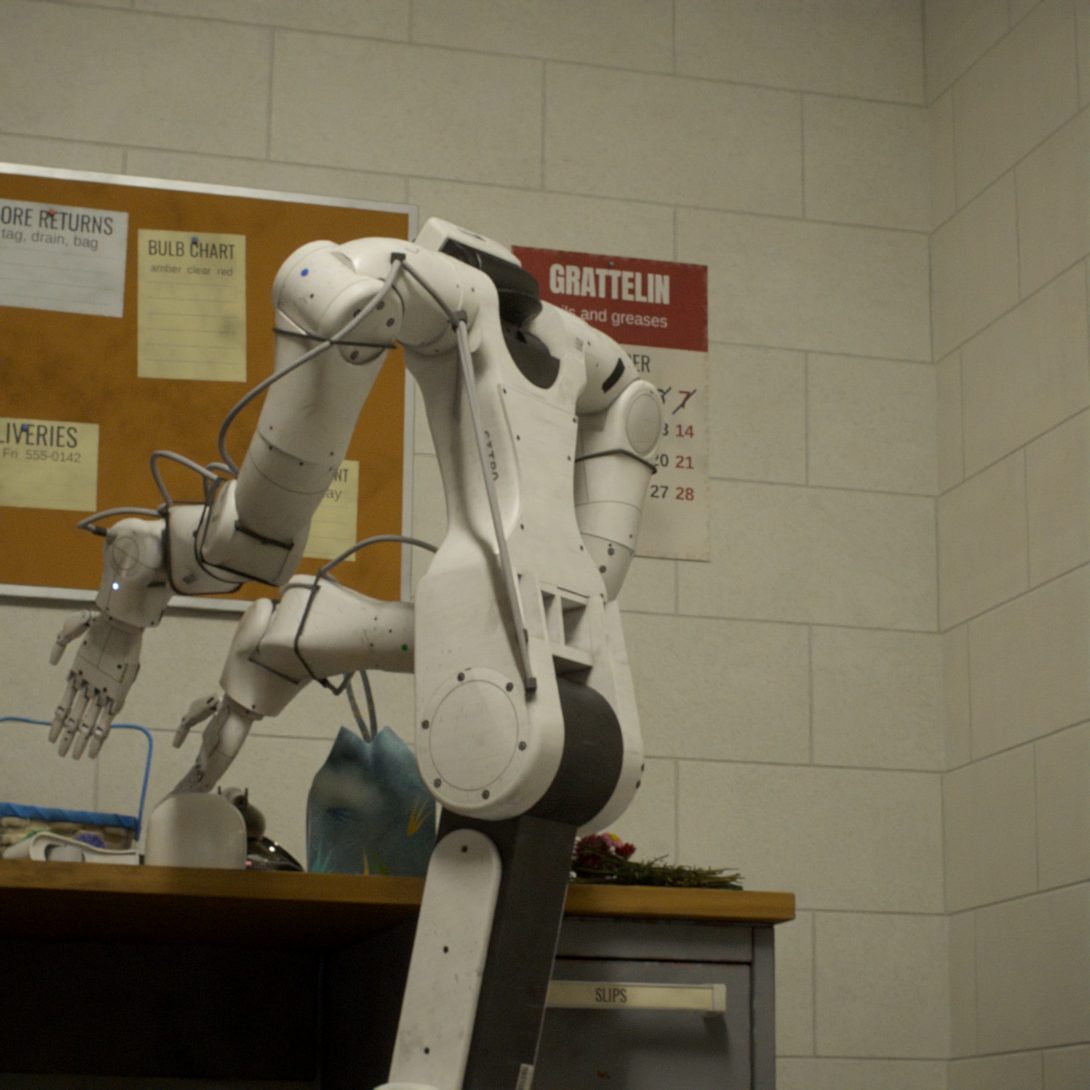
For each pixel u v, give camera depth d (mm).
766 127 4139
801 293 4094
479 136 4008
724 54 4146
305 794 3729
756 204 4106
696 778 3885
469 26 4042
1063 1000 3570
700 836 3868
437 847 2765
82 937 3486
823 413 4061
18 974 3493
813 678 3966
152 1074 3512
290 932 3385
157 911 3164
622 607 3910
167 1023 3531
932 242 4171
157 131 3876
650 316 4016
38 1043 3481
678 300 4034
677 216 4066
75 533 3700
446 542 2829
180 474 3758
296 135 3931
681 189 4078
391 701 3789
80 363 3753
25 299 3751
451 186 3979
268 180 3905
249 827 3364
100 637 3191
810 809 3921
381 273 2727
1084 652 3585
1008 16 3953
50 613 3688
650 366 3999
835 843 3920
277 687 3225
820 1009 3861
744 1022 3176
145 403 3766
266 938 3465
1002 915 3768
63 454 3718
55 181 3799
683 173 4084
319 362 2713
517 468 2820
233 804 3369
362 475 3828
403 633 3094
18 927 3371
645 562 3935
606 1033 3129
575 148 4046
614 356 3041
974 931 3852
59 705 3234
